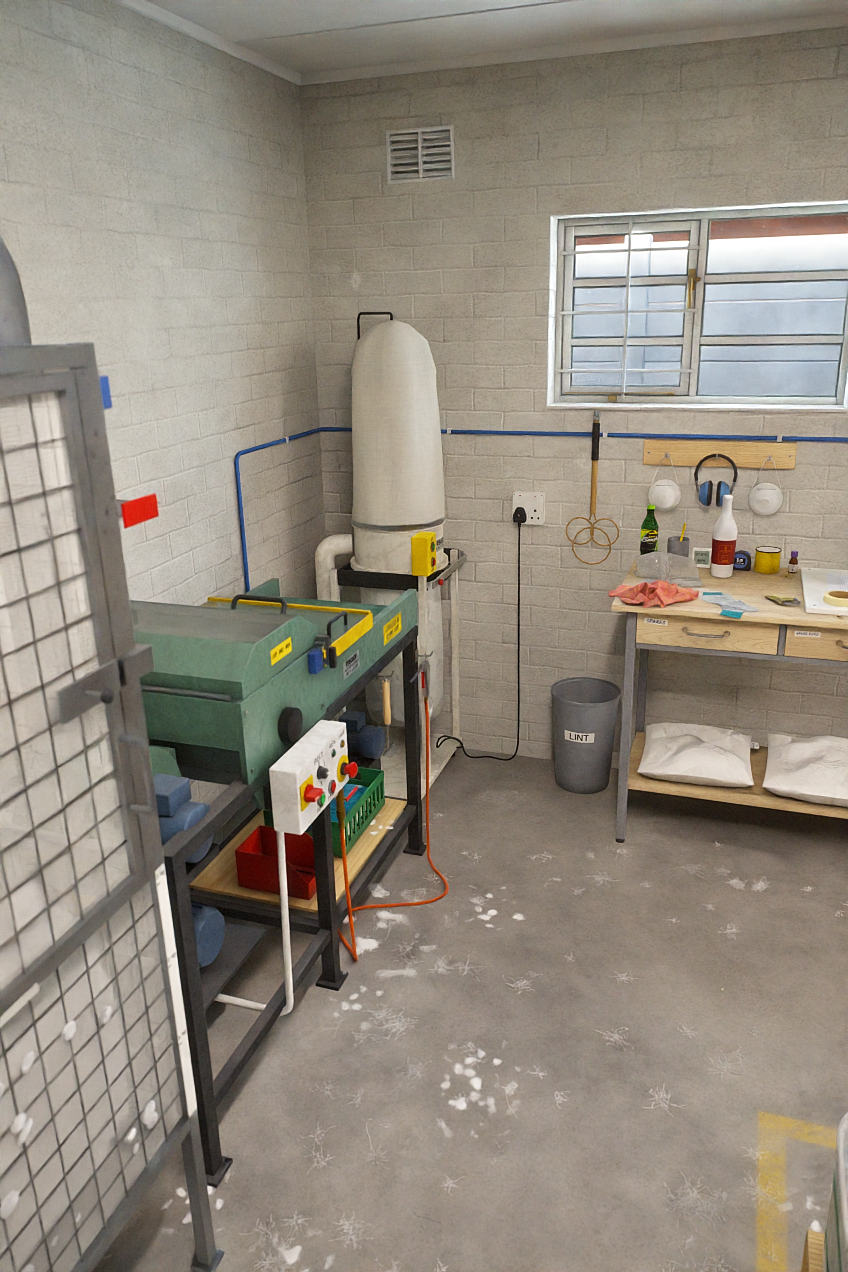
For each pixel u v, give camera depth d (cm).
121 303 258.5
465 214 337.0
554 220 332.8
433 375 334.5
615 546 358.0
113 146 249.7
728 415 329.7
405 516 340.6
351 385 372.1
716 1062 237.8
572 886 310.6
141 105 259.1
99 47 241.3
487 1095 229.7
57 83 228.6
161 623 250.1
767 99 295.9
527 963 275.1
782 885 308.3
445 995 263.2
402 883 314.5
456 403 360.4
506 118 322.4
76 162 237.1
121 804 145.3
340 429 377.4
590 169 318.9
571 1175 208.2
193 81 280.7
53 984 146.1
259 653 207.6
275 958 279.9
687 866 318.8
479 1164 211.4
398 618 291.7
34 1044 140.1
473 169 331.2
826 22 283.1
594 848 331.8
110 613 137.2
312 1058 242.3
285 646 219.2
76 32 233.1
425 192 339.1
